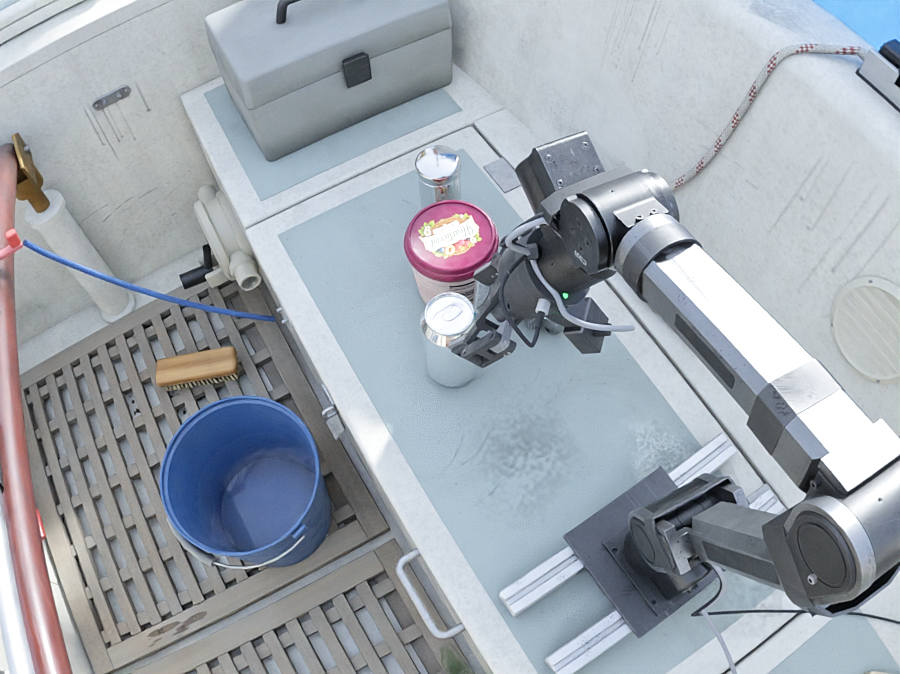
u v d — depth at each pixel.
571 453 0.817
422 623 1.066
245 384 1.323
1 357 0.628
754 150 0.745
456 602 0.739
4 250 0.721
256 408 1.039
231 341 1.332
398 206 1.006
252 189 1.037
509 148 1.056
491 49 1.061
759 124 0.725
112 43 1.006
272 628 1.066
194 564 1.153
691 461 0.770
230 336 1.337
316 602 1.087
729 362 0.393
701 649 0.697
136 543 1.171
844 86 0.626
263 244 0.985
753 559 0.446
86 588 1.102
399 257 0.962
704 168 0.823
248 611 1.112
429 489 0.802
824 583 0.333
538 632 0.717
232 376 1.280
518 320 0.651
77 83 1.023
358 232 0.986
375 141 1.072
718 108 0.765
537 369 0.872
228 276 1.212
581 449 0.819
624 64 0.855
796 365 0.375
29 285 1.282
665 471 0.760
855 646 0.678
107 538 1.149
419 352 0.890
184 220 1.402
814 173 0.685
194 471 1.051
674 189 0.881
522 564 0.755
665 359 0.873
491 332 0.647
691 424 0.828
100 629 1.068
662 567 0.576
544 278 0.598
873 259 0.656
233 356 1.265
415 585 1.097
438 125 1.086
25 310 1.323
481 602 0.738
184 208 1.377
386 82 1.052
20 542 0.487
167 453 0.980
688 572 0.630
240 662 1.044
